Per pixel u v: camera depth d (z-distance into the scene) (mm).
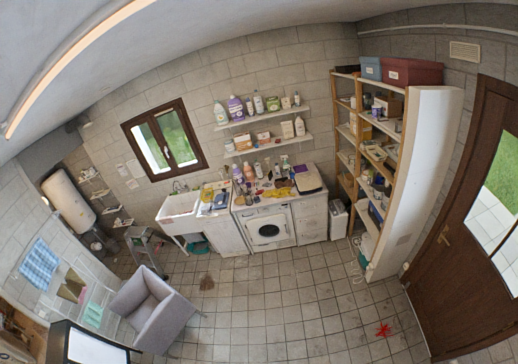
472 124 622
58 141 1563
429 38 696
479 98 519
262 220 2103
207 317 1893
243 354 1491
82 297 1365
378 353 1173
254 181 2325
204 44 1421
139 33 568
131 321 1485
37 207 1193
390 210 1201
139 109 1884
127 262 2812
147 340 1178
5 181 796
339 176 2465
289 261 2318
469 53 467
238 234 2247
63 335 734
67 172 2278
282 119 2077
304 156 2366
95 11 245
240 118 1894
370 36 1301
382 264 1545
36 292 891
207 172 2448
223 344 1605
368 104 1416
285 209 2072
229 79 1793
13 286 640
